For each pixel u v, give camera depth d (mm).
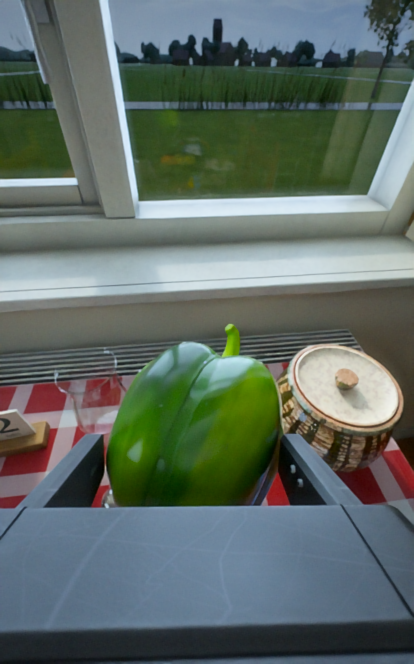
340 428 279
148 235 590
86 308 522
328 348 358
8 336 548
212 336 615
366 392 316
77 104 456
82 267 534
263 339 586
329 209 613
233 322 593
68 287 486
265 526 56
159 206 613
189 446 102
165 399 112
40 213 566
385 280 521
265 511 60
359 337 678
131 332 578
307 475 95
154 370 124
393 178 600
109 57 405
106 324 555
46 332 552
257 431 111
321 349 357
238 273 525
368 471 367
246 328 610
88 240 583
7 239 562
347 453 297
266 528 56
